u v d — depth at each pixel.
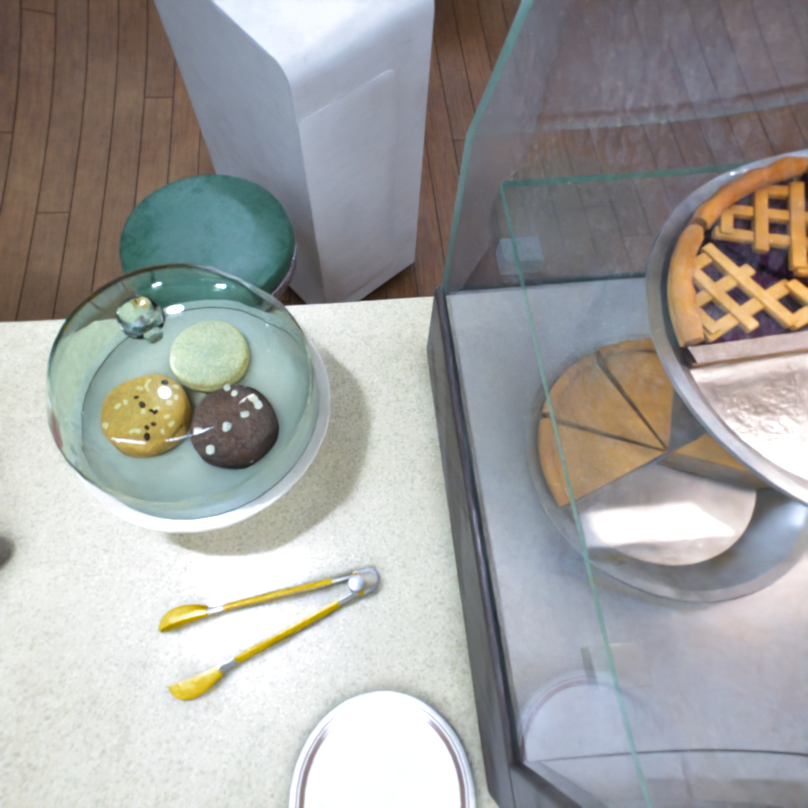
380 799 0.550
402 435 0.713
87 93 2.260
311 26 1.099
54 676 0.596
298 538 0.657
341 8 1.122
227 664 0.581
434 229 2.032
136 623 0.617
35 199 2.040
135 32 2.407
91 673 0.597
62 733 0.577
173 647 0.608
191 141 2.179
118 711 0.584
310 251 1.539
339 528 0.663
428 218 2.052
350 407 0.727
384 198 1.531
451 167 2.157
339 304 0.792
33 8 2.410
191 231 1.142
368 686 0.596
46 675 0.597
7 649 0.607
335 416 0.722
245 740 0.575
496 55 2.421
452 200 2.090
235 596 0.630
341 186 1.374
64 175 2.090
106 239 1.979
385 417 0.723
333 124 1.214
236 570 0.641
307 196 1.329
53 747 0.573
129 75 2.310
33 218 2.006
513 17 2.519
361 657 0.607
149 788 0.559
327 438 0.709
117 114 2.223
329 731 0.565
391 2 1.140
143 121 2.214
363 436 0.711
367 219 1.546
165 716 0.582
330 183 1.340
